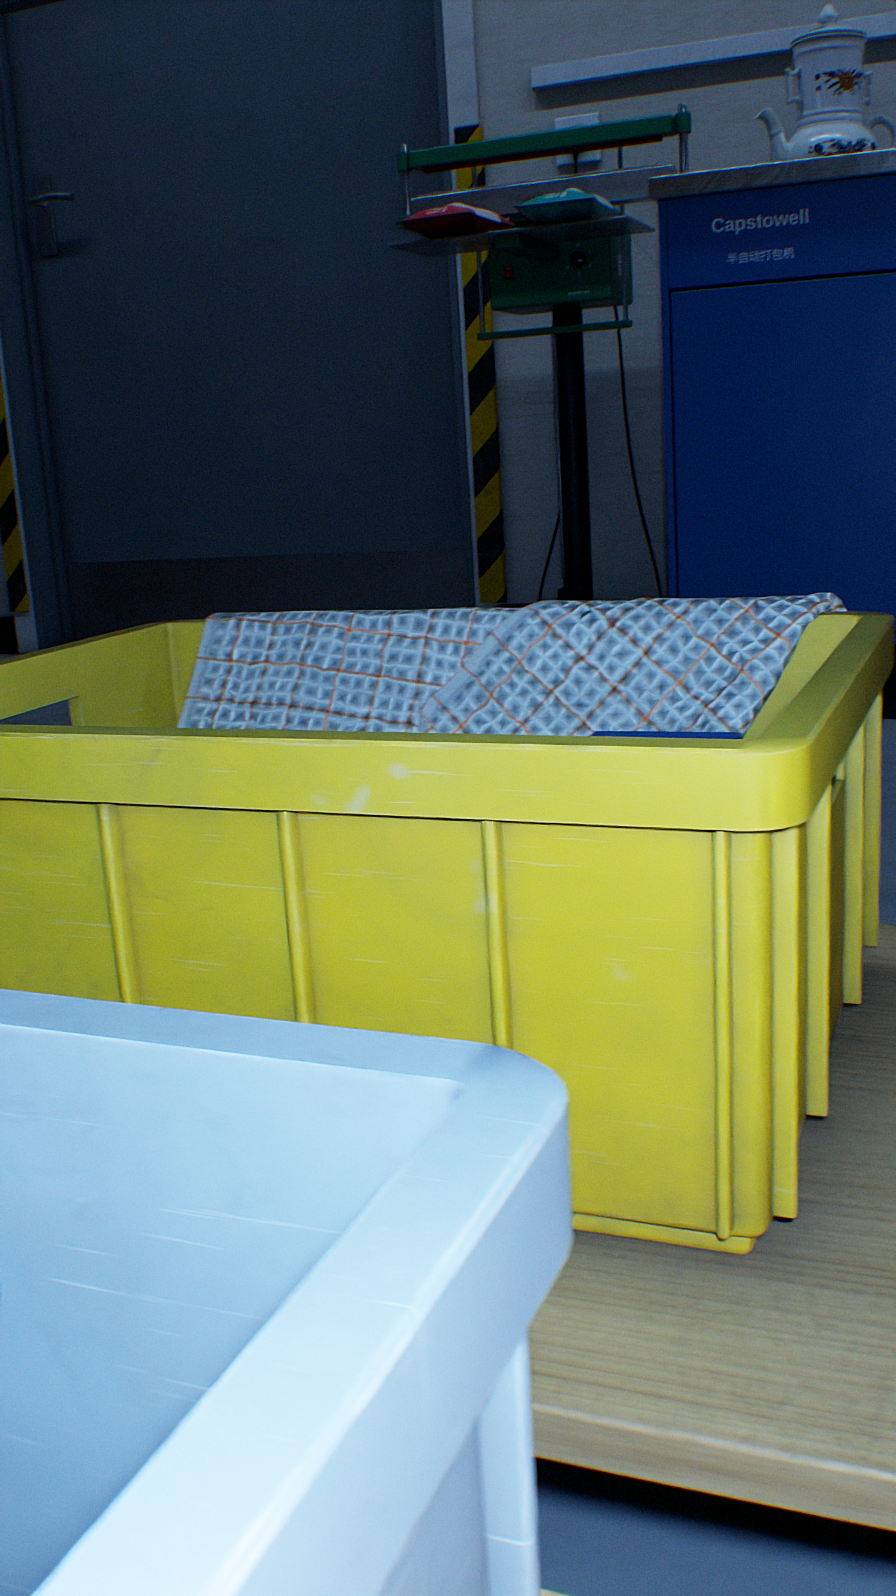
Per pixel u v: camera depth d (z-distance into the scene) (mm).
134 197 3047
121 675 746
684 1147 441
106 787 475
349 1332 143
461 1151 179
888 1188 485
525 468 2777
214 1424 131
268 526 3123
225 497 3145
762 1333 411
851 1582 516
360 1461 134
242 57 2877
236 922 484
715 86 2471
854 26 2346
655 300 2604
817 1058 504
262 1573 117
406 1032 469
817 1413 375
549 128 2597
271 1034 219
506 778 419
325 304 2944
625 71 2502
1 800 510
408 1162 177
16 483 3222
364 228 2872
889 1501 352
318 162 2873
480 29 2597
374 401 2958
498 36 2588
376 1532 138
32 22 3034
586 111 2564
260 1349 141
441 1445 154
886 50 2355
